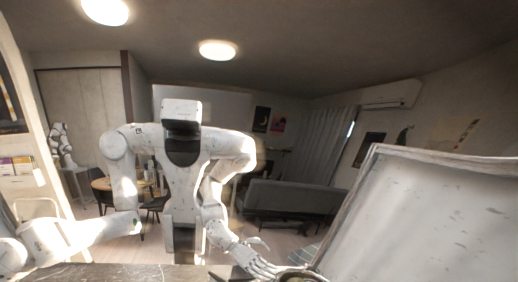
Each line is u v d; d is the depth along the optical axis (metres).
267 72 2.547
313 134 3.538
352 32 1.252
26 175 1.076
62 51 1.903
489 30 1.082
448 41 1.157
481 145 1.251
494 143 1.184
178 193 0.659
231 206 3.003
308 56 1.833
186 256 0.869
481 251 0.303
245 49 1.900
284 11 1.164
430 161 0.367
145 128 0.507
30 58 1.881
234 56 2.125
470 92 1.289
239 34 1.586
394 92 1.792
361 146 2.564
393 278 0.512
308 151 3.753
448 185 0.361
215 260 2.089
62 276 0.692
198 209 0.717
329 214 2.854
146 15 1.324
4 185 1.075
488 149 1.215
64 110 2.379
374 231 0.582
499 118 1.161
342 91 2.758
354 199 0.636
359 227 0.638
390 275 0.523
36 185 1.117
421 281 0.423
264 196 2.481
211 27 1.499
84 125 2.561
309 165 3.757
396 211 0.497
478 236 0.305
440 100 1.488
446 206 0.369
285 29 1.397
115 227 0.523
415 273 0.443
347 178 2.893
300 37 1.483
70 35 1.569
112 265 0.779
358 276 0.644
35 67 1.953
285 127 4.121
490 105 1.197
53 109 2.340
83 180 3.114
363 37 1.281
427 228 0.417
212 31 1.571
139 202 3.493
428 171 0.400
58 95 2.237
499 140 1.162
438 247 0.387
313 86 2.822
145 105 3.174
